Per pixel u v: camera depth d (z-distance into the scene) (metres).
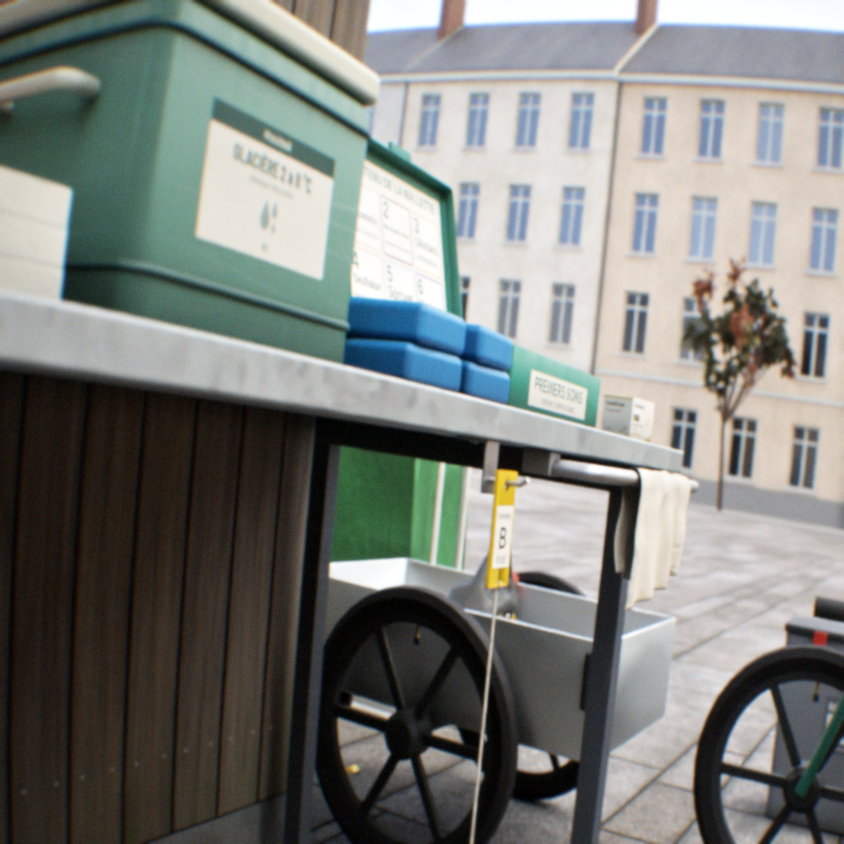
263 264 0.706
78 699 1.426
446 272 1.562
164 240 0.610
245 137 0.667
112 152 0.597
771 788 2.730
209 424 1.646
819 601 1.484
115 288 0.595
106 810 1.499
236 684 1.790
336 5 1.805
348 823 2.063
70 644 1.402
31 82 0.590
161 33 0.586
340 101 0.764
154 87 0.588
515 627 1.987
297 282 0.746
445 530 3.349
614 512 1.627
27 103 0.641
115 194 0.595
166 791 1.634
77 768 1.433
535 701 1.971
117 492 1.464
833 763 2.660
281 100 0.697
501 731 1.909
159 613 1.581
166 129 0.596
